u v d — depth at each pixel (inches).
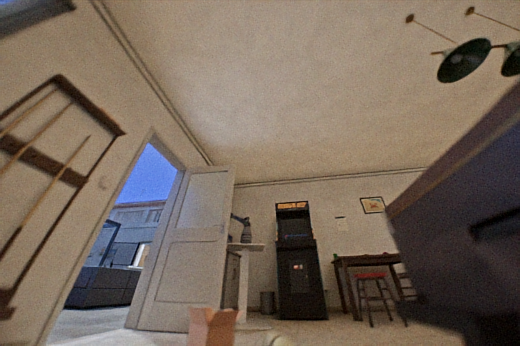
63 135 47.11
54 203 43.76
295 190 158.77
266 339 40.56
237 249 98.35
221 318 42.53
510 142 17.24
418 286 33.90
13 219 35.99
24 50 39.53
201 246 78.51
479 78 81.91
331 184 156.12
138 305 68.67
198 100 93.35
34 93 41.01
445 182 25.98
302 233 113.42
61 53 47.59
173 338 54.21
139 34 67.42
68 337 49.36
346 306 105.04
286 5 60.95
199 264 74.03
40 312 38.18
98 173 55.90
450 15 61.83
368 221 132.20
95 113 54.86
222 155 133.08
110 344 46.13
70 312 90.92
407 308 30.29
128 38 68.41
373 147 126.25
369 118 104.07
